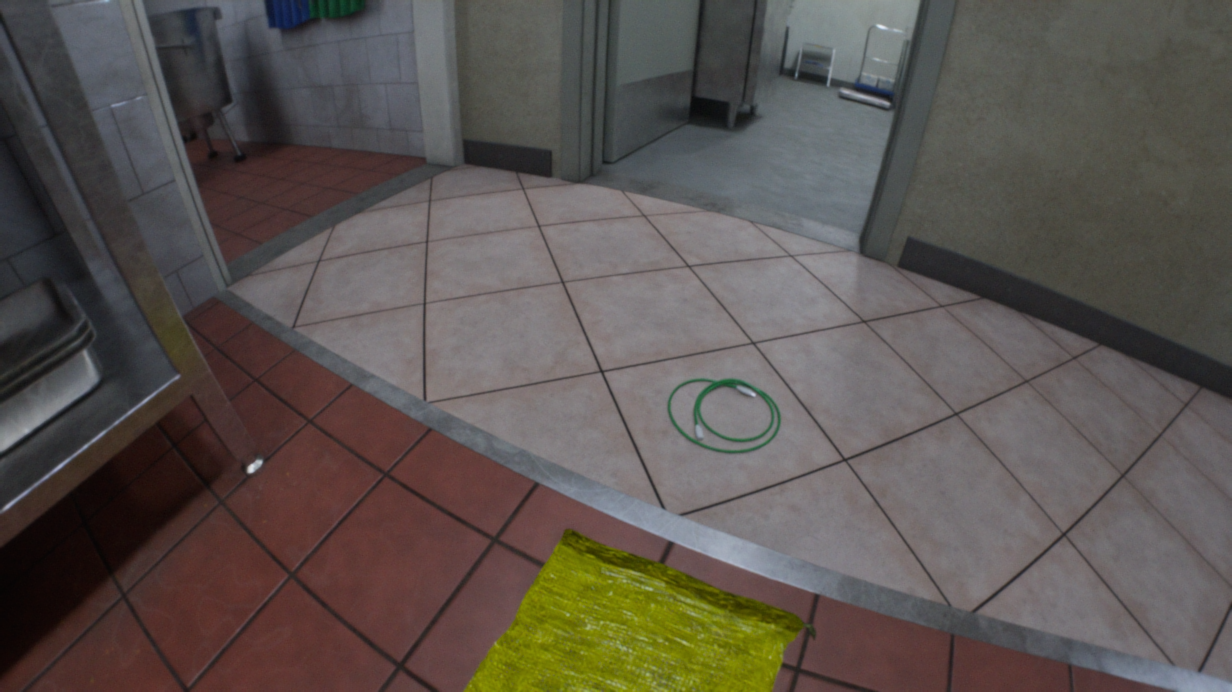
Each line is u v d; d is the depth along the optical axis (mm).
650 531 597
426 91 1510
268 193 1511
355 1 1392
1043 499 630
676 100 2113
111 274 624
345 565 512
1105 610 463
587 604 513
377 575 510
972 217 1073
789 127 2593
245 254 1120
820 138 2459
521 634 476
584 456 689
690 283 1079
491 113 1531
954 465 694
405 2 1380
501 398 768
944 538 586
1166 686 361
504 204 1385
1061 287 1034
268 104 2009
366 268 1070
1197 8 538
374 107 1726
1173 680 365
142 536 470
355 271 1058
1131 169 787
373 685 405
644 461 689
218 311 906
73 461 328
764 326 968
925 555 566
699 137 2154
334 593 480
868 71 4943
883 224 1196
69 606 366
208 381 486
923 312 1066
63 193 526
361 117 1788
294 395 729
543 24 1268
